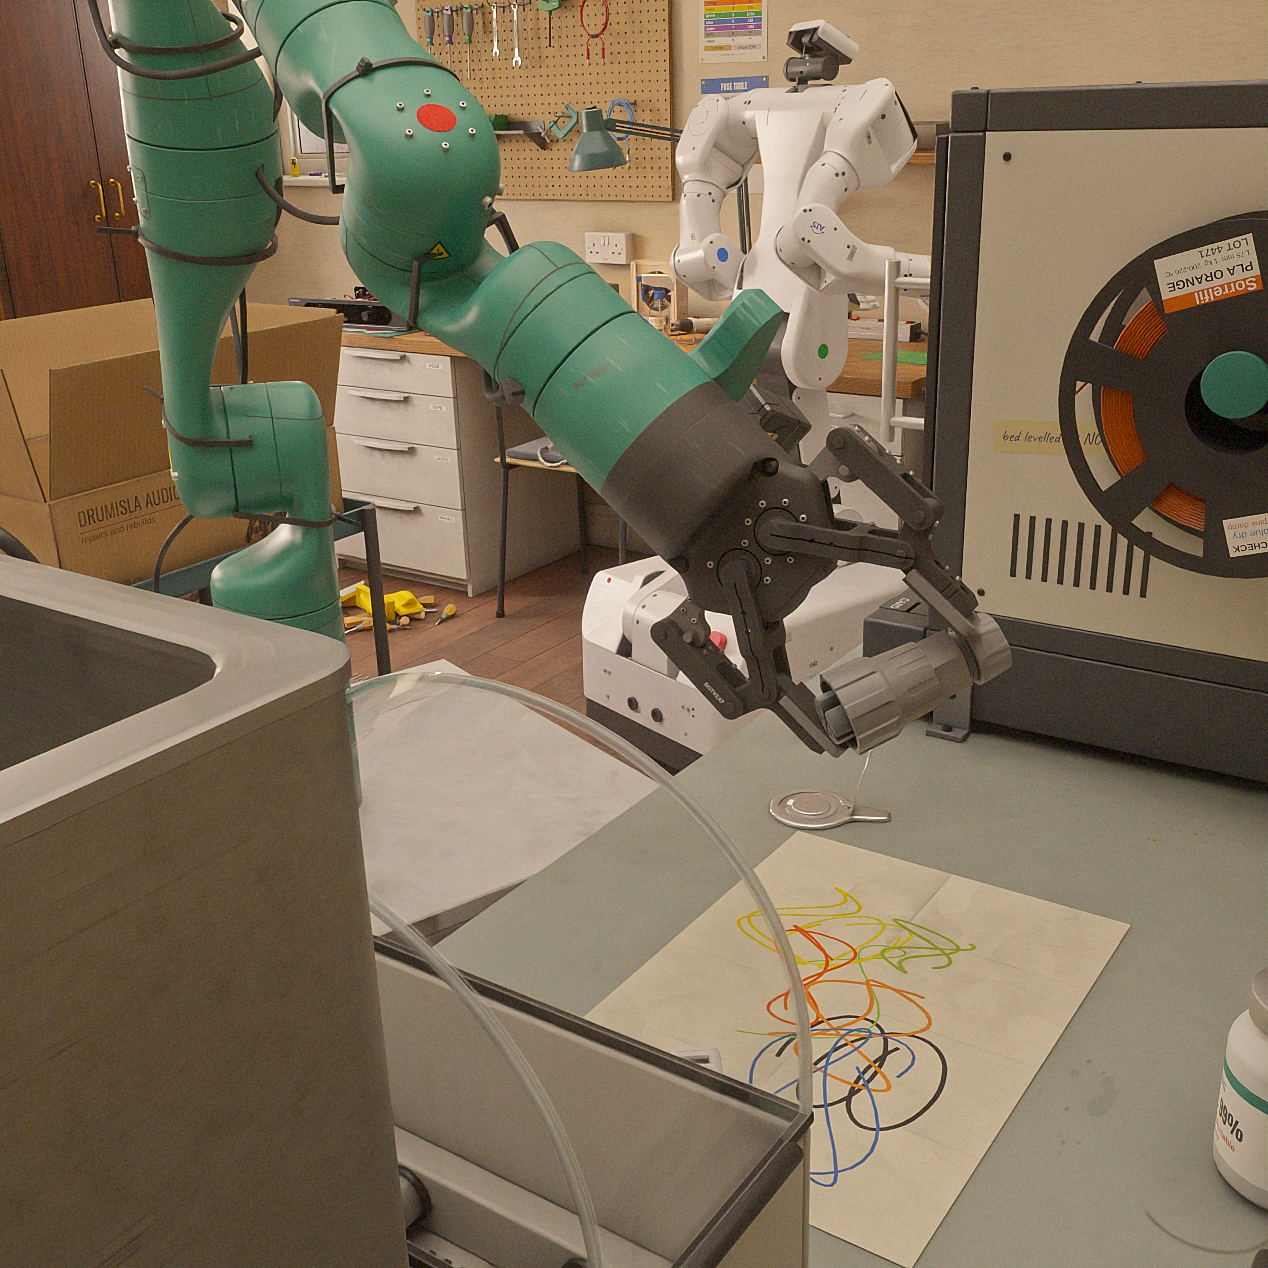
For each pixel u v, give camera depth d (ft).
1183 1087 2.187
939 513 2.032
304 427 3.211
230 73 2.733
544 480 14.141
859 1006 2.401
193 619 0.965
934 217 3.069
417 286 2.211
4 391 5.334
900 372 10.570
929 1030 2.334
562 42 13.316
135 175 2.855
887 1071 2.240
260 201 2.889
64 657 1.025
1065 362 2.743
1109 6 10.630
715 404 2.085
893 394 3.273
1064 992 2.420
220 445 3.138
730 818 3.044
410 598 12.840
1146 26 10.530
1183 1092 2.176
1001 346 3.064
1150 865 2.808
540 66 13.547
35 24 14.561
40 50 14.655
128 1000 0.794
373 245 2.206
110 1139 0.801
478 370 13.026
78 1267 0.798
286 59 2.250
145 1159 0.825
